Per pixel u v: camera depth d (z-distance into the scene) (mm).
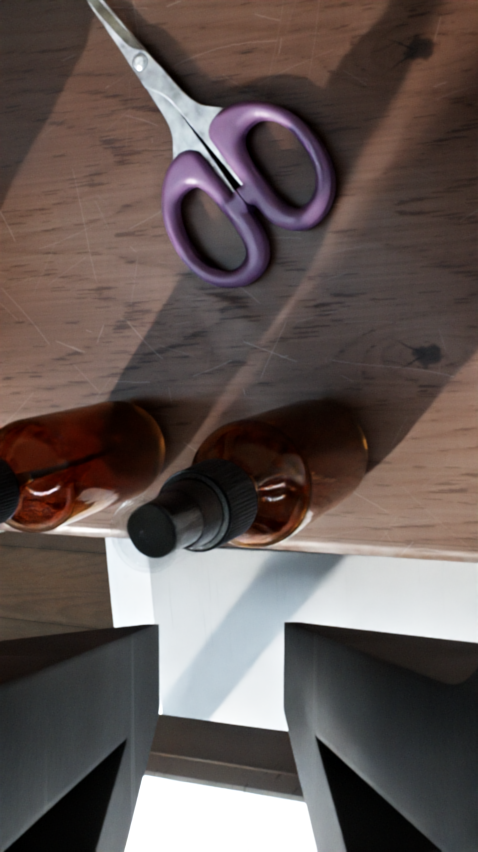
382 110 301
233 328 335
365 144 305
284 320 326
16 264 372
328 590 992
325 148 309
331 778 81
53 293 367
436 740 53
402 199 303
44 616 1488
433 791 53
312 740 88
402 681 59
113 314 356
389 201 305
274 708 1042
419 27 293
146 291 349
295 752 96
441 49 291
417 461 313
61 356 369
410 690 58
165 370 350
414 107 297
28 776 57
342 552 332
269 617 1028
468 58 288
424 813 55
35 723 58
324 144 311
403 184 302
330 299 318
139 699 92
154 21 331
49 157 358
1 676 56
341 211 312
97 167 350
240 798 342
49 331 370
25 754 56
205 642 1068
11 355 380
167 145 336
